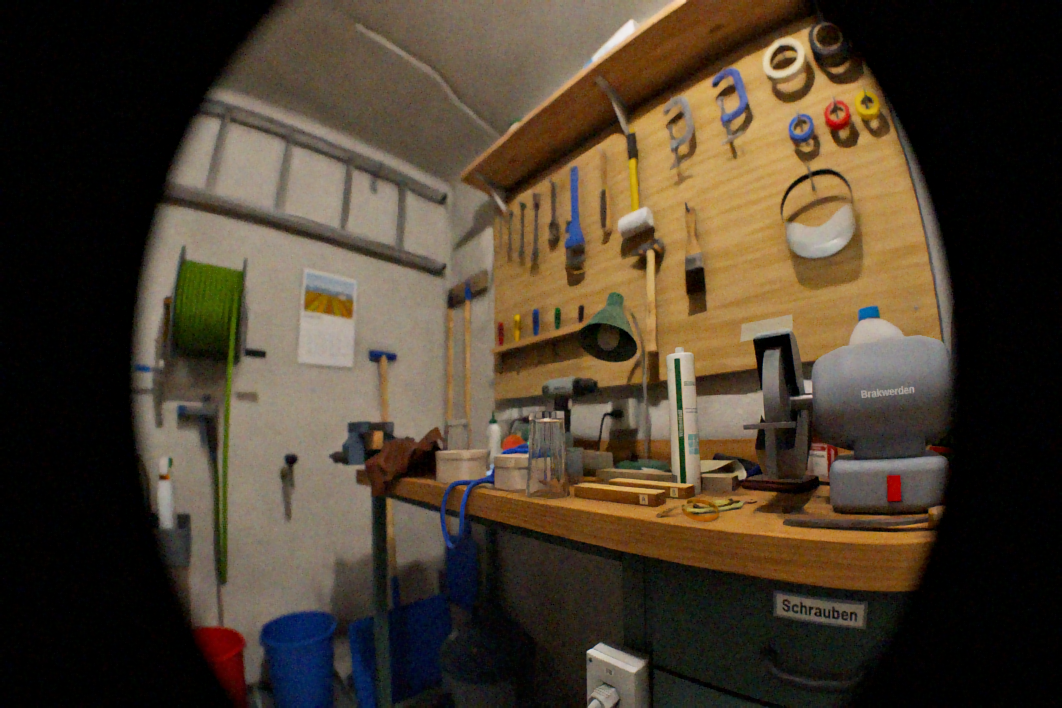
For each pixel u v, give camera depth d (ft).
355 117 5.191
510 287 5.304
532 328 4.917
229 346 3.459
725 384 3.257
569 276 4.504
